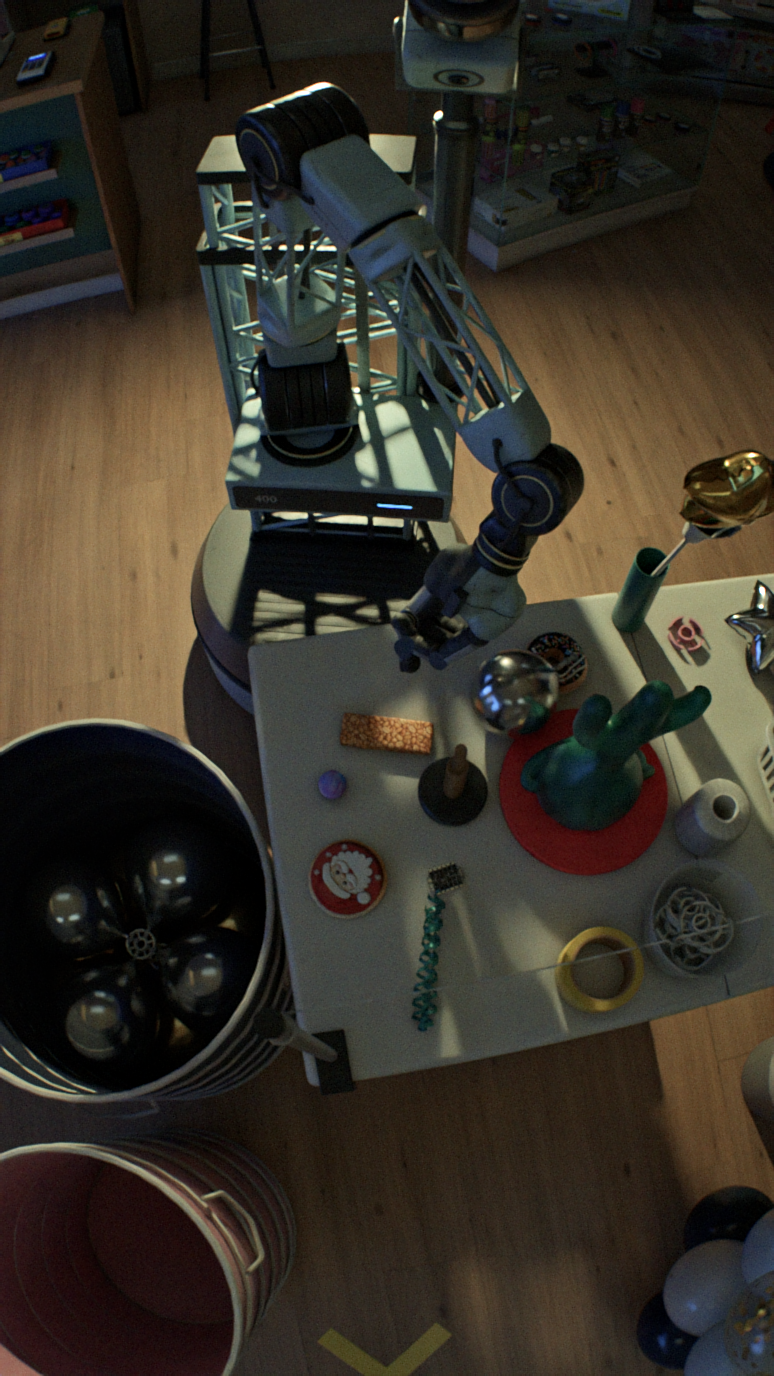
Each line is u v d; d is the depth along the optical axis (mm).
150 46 3140
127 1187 1590
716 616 1260
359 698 1203
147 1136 1382
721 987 1049
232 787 1285
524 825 1121
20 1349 989
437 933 1080
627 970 1043
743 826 1046
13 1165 1063
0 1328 995
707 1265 1233
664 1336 1298
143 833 1551
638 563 1159
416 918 1088
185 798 1616
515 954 1070
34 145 1966
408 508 1369
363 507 1377
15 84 1734
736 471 798
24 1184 1199
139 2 2885
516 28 749
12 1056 1258
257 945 1540
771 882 1102
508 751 1160
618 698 1206
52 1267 1294
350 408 1259
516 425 830
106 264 2468
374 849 1122
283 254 1147
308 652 1230
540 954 1069
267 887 1227
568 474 864
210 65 3316
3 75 1774
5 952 1540
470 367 852
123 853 1682
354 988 1053
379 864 1104
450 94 886
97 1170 1572
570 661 1168
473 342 801
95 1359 1114
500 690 1094
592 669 1223
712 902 1078
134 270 2585
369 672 1219
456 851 1122
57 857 1546
